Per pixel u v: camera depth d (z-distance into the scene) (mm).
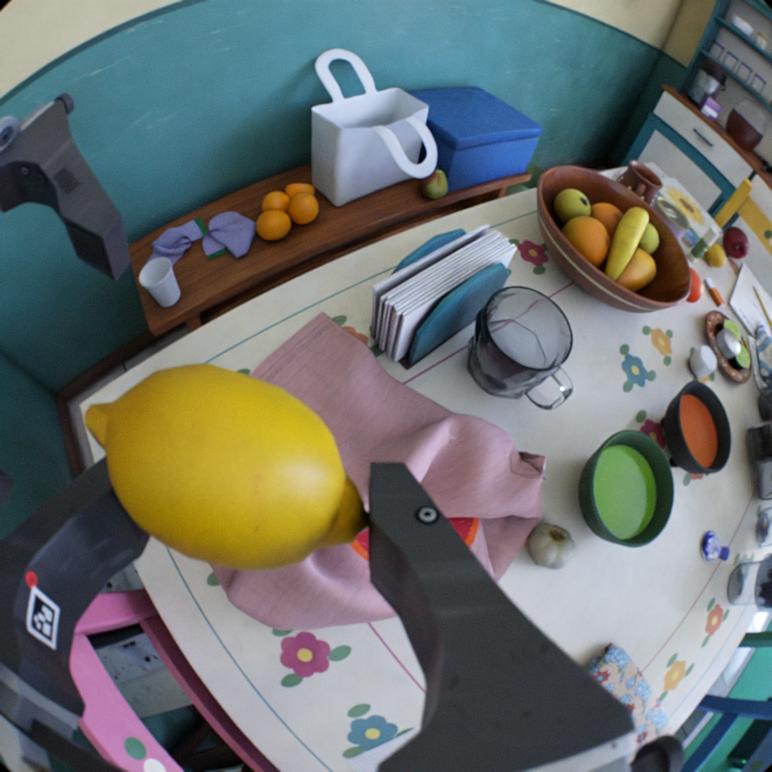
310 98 801
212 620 280
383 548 80
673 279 434
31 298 697
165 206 825
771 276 1065
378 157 842
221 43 523
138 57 429
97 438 72
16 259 578
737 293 537
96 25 284
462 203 1315
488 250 360
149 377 76
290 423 79
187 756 452
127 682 419
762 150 927
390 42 736
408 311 320
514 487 312
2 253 528
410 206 936
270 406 79
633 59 1110
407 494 88
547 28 838
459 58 879
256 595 272
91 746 272
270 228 790
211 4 412
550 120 1372
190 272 796
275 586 271
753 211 548
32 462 711
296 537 76
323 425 92
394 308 323
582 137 1616
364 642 288
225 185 899
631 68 1178
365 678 273
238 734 276
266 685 260
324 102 836
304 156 973
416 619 70
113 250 87
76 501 72
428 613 62
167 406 68
